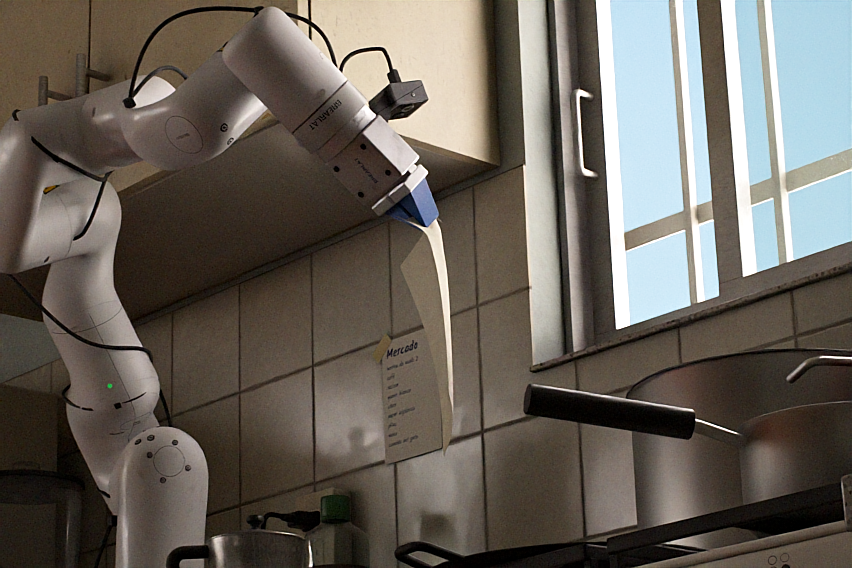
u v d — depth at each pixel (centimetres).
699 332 225.0
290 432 273.0
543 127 254.3
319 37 238.8
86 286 238.3
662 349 228.4
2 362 329.9
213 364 288.2
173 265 283.0
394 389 259.1
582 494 233.0
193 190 257.8
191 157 210.6
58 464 311.8
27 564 294.7
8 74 283.4
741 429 156.8
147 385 237.3
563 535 233.9
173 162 212.8
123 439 244.4
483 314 250.3
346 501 249.9
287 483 271.4
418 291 216.2
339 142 205.9
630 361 231.5
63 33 274.8
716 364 184.8
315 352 272.3
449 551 164.1
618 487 229.3
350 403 265.2
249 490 277.0
